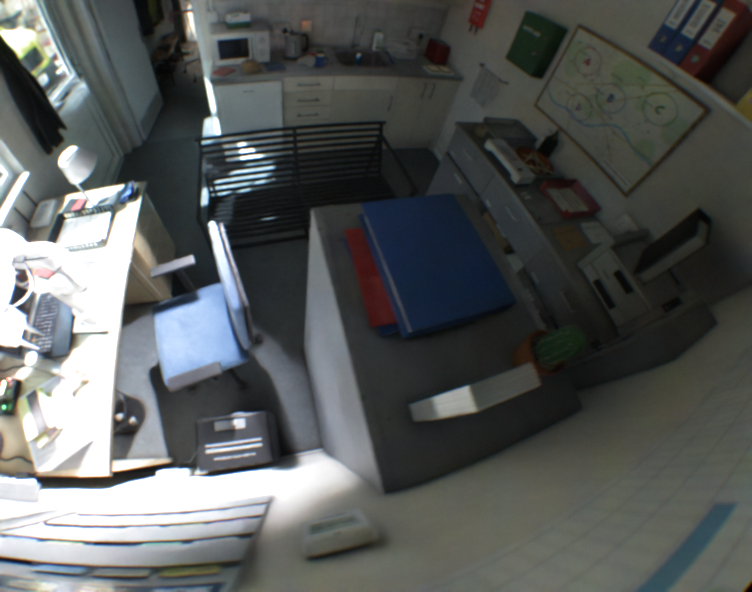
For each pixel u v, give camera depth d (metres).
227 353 1.332
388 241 0.605
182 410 1.549
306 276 2.123
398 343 0.543
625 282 0.940
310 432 1.538
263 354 1.784
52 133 1.410
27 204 1.348
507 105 1.961
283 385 1.683
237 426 1.142
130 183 1.474
